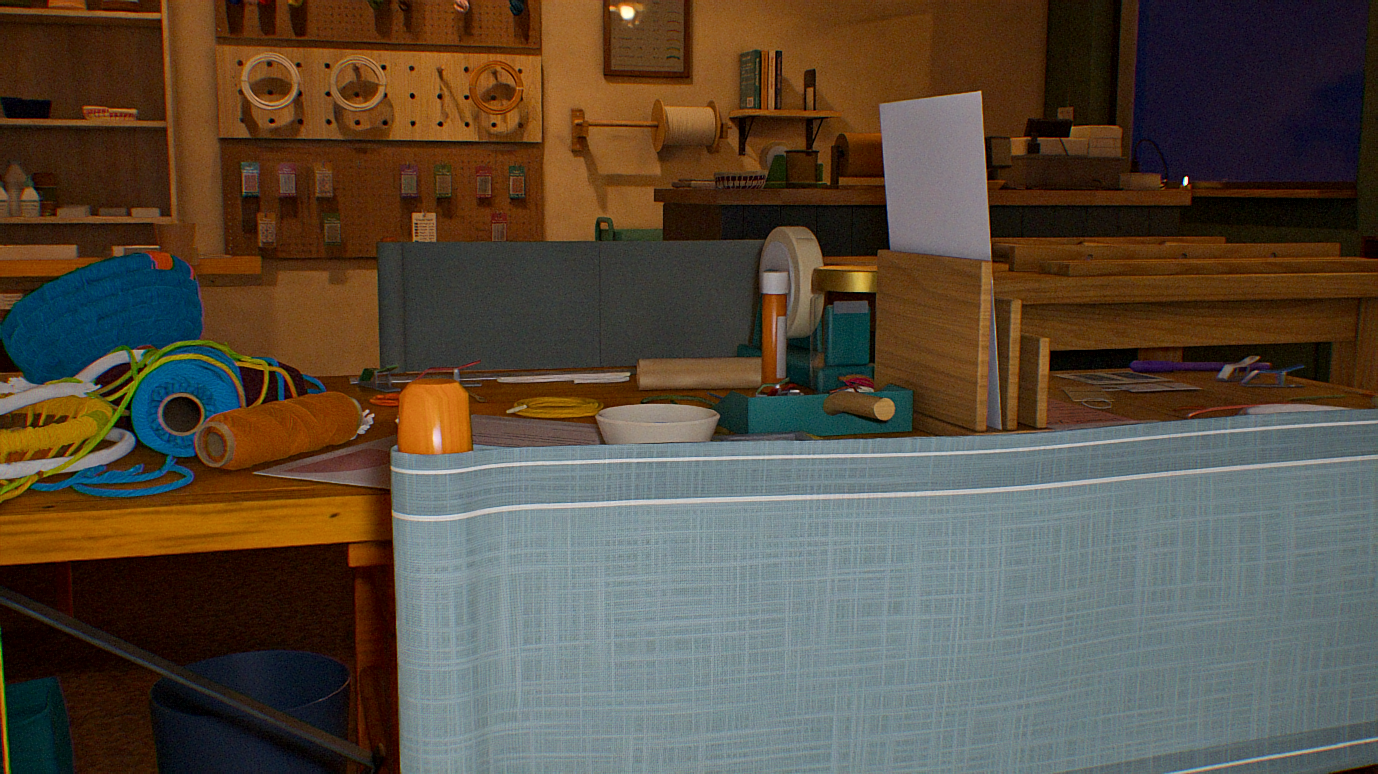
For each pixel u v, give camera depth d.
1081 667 0.563
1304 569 0.588
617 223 5.530
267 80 5.043
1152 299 2.042
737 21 5.557
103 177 4.954
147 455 0.869
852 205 3.688
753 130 5.639
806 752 0.526
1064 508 0.545
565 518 0.488
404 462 0.463
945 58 5.839
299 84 5.012
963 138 0.905
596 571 0.493
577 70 5.400
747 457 0.501
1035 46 5.952
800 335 1.256
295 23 5.055
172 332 1.057
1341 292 2.138
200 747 1.706
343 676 1.886
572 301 1.833
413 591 0.468
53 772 1.739
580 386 1.178
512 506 0.481
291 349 5.234
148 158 4.988
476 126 5.282
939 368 0.948
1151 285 2.038
